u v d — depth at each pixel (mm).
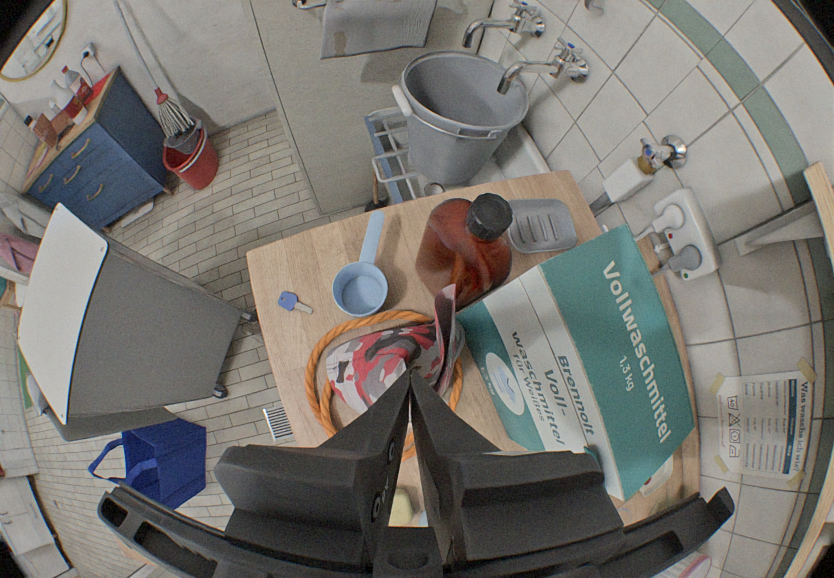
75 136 513
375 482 59
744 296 257
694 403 369
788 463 132
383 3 413
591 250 182
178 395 796
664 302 415
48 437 767
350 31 455
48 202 618
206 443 1062
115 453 930
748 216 223
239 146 1405
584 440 185
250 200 1341
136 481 703
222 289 1233
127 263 466
